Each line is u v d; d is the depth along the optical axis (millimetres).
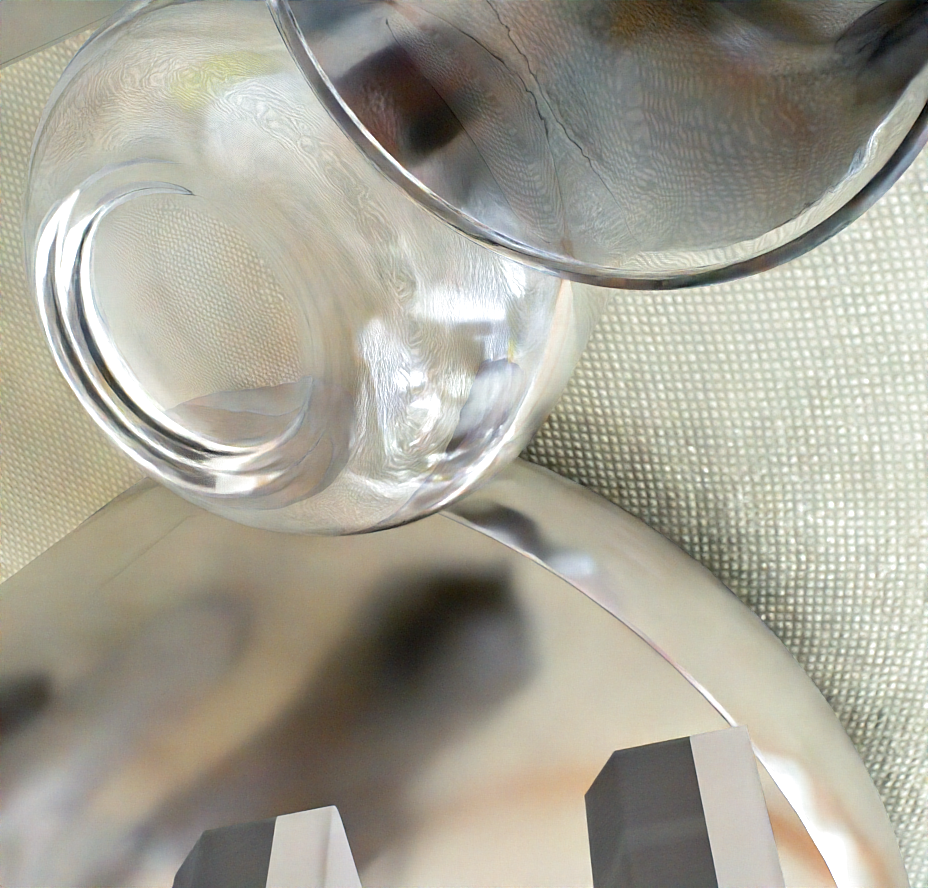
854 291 265
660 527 295
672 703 260
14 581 282
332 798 231
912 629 282
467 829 234
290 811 229
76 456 346
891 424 271
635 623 265
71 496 351
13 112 321
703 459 287
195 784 229
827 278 266
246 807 228
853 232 262
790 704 272
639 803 114
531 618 259
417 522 269
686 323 279
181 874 120
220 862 117
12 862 219
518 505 274
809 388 274
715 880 106
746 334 275
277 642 248
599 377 289
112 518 287
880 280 263
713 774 115
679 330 280
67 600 262
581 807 243
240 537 267
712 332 278
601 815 116
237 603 254
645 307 281
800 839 263
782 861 259
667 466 290
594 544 272
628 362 286
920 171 254
